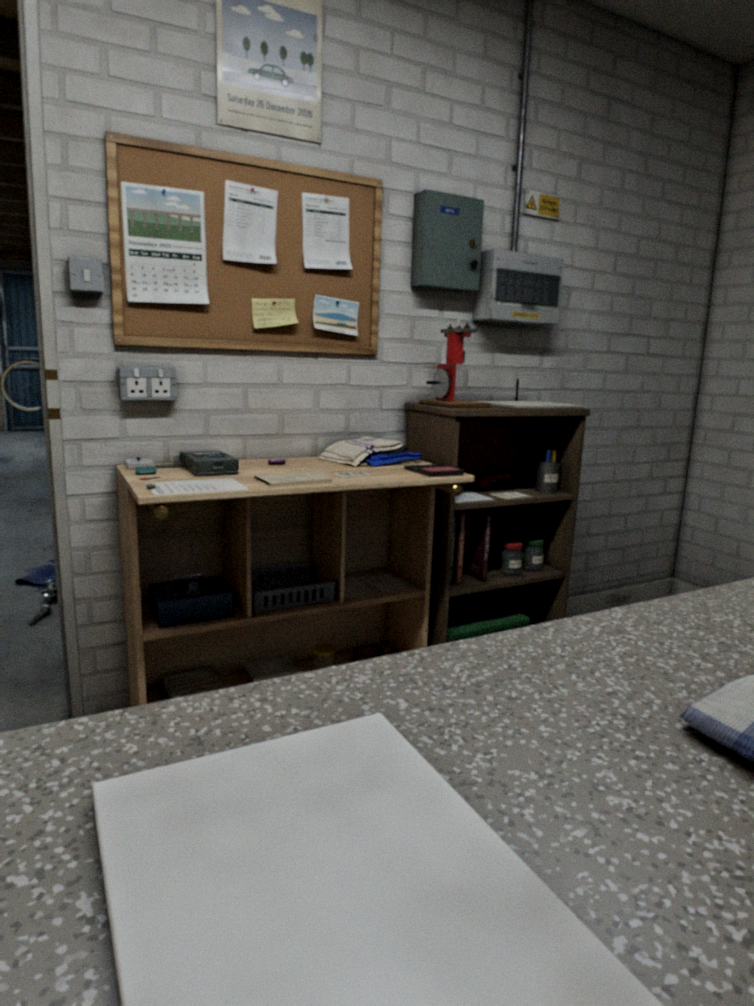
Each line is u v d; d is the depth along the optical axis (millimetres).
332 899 163
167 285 1693
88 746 237
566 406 2071
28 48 1452
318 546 1997
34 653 2259
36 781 216
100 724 251
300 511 2011
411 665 311
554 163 2202
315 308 1898
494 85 2035
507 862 178
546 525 2294
